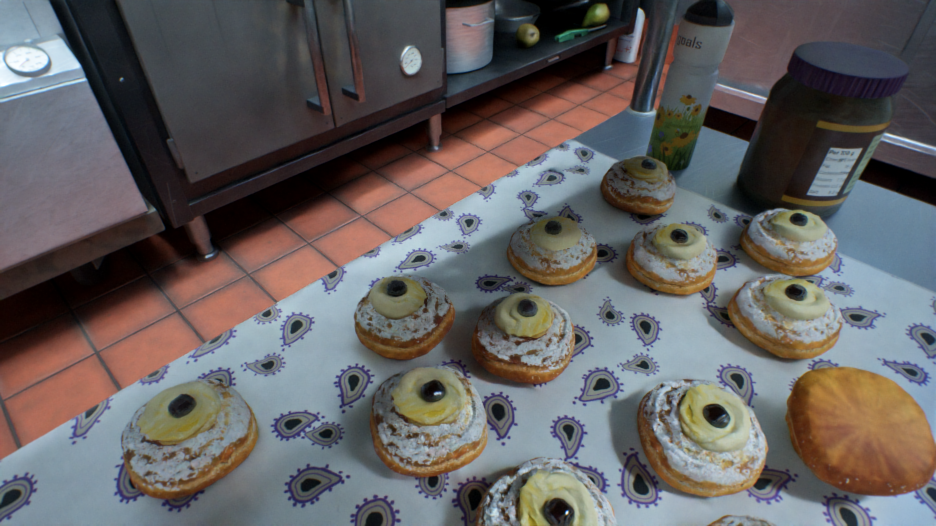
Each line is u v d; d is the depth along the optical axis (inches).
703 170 29.15
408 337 18.18
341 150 51.94
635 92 33.79
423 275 22.48
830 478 14.51
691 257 20.85
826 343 18.46
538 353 17.61
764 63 58.77
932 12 47.01
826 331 18.46
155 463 14.51
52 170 33.97
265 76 42.20
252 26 39.64
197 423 14.99
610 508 13.85
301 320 20.47
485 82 62.09
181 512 14.89
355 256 49.18
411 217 53.88
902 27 49.10
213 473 14.98
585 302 21.29
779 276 20.49
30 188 33.58
